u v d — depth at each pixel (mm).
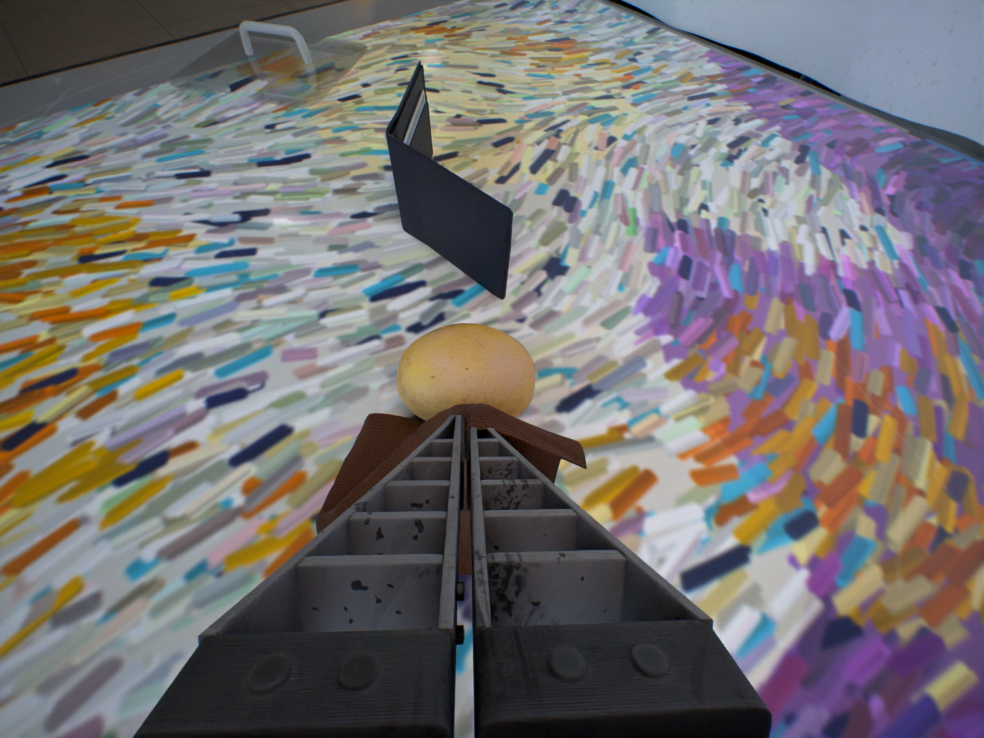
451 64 498
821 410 262
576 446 151
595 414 255
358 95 452
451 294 303
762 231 353
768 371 276
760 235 350
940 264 339
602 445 244
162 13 2260
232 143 396
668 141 423
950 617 202
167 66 476
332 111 432
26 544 205
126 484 223
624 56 527
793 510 228
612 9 613
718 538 219
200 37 519
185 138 398
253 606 59
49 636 186
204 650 51
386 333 282
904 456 247
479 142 410
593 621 73
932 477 240
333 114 429
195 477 226
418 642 53
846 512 228
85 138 393
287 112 428
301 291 300
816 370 278
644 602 67
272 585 63
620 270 322
